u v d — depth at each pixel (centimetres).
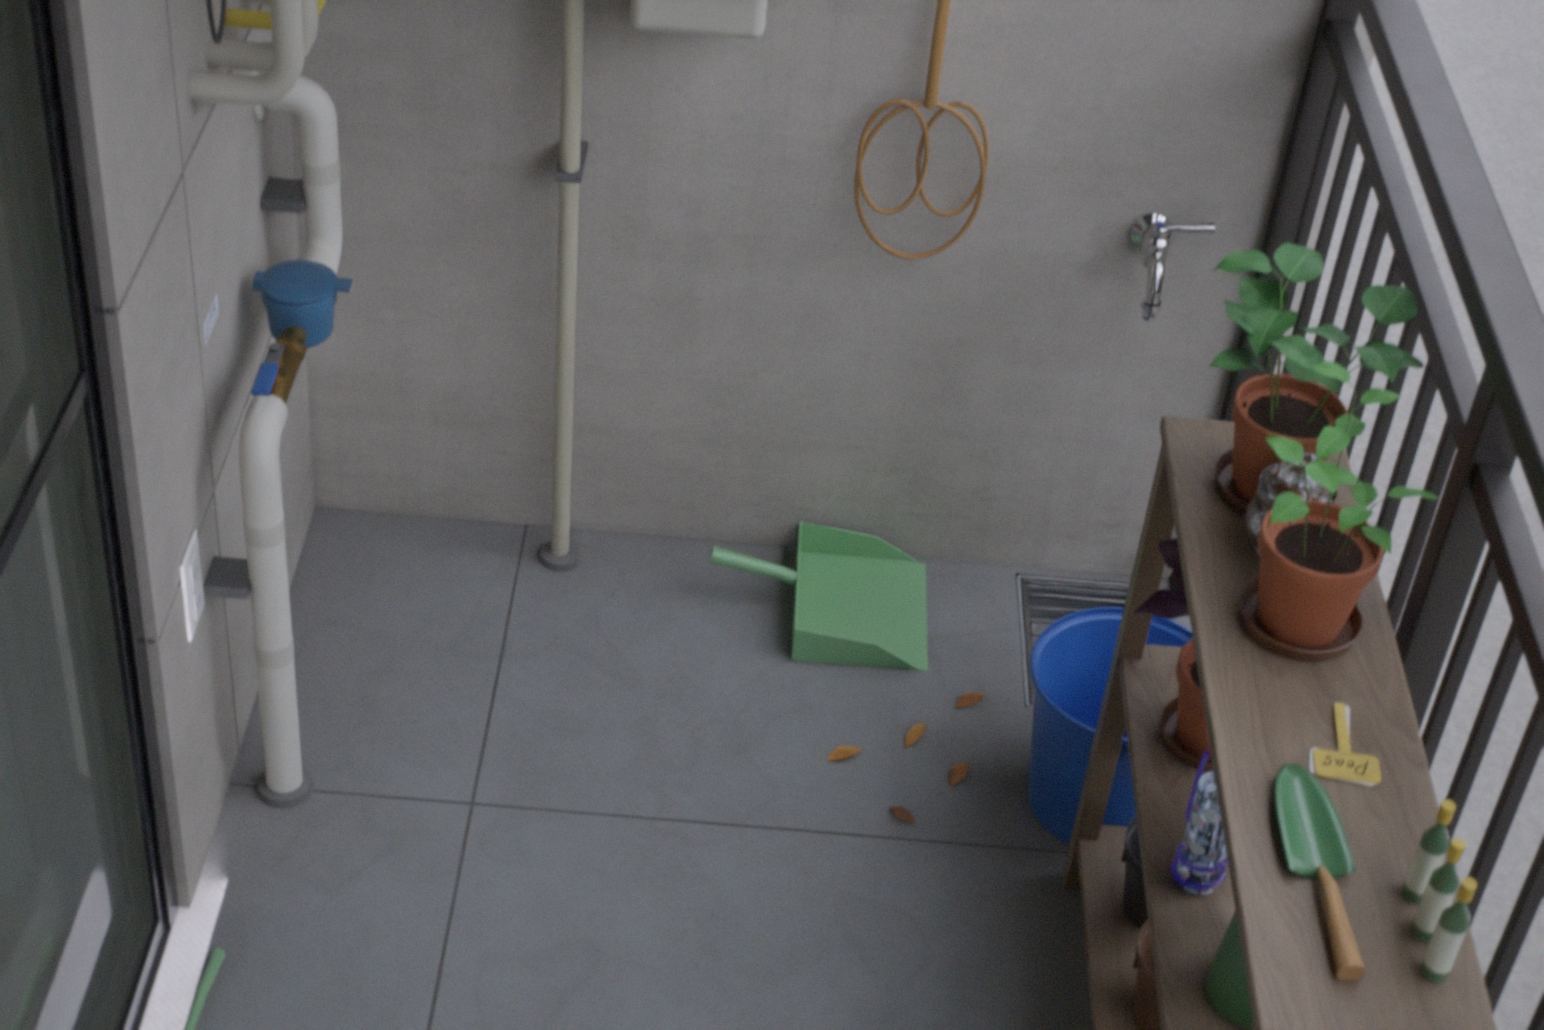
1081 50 301.6
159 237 248.0
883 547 353.6
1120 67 302.9
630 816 309.3
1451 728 416.8
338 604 337.7
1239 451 244.9
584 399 340.2
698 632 339.0
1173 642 312.0
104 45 221.5
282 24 249.9
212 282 274.3
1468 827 397.4
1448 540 227.6
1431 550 231.1
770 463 346.3
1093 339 330.1
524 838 304.6
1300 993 195.4
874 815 312.8
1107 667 317.5
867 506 350.8
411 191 319.0
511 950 289.6
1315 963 198.1
